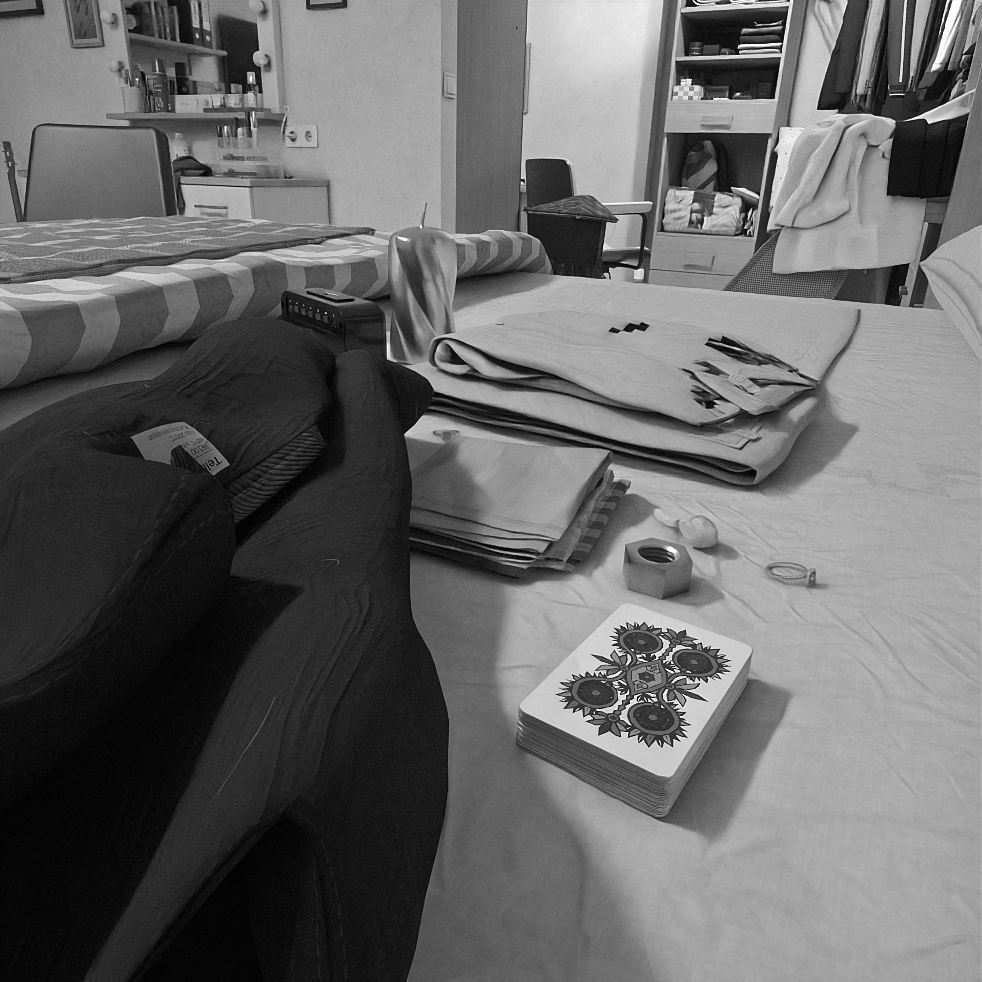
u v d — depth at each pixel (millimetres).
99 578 203
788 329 992
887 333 1005
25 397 634
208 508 232
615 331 742
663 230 4841
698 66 4548
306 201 2975
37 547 217
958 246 928
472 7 2856
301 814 135
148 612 204
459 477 450
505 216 3445
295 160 3103
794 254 2638
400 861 155
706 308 1134
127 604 200
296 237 1264
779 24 4090
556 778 251
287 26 2919
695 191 4554
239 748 170
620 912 207
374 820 149
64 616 196
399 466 356
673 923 204
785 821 237
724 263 4568
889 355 881
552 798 243
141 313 677
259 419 378
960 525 446
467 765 255
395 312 753
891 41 3838
